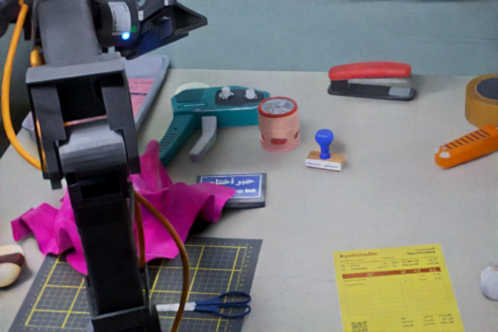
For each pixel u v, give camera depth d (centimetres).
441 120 169.6
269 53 186.7
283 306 134.7
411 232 145.5
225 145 168.1
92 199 98.4
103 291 108.2
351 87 179.1
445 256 140.6
